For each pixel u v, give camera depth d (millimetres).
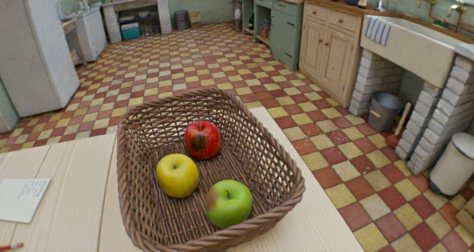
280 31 2741
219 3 4902
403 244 877
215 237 193
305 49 2356
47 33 1800
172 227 295
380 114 1573
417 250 829
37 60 1743
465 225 837
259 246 274
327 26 1898
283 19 2592
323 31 1975
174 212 313
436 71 974
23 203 306
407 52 1147
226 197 287
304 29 2282
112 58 3448
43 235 267
